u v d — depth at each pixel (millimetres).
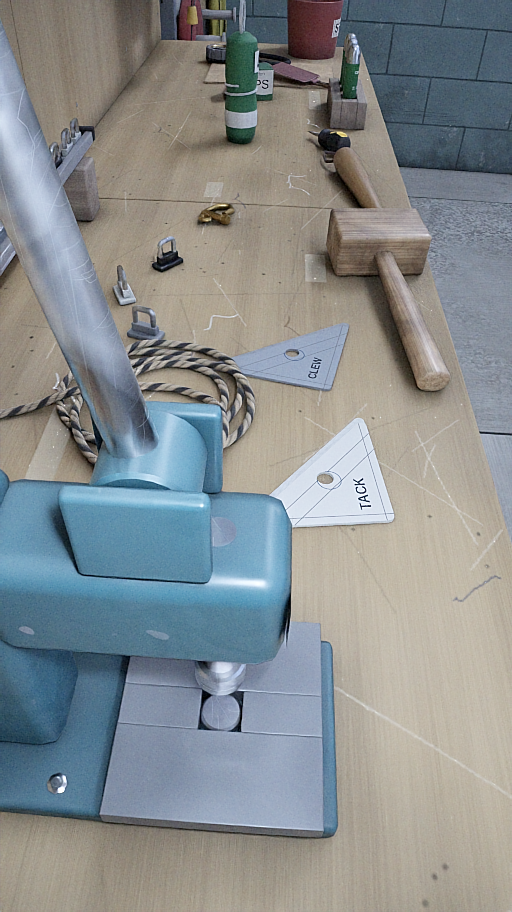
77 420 569
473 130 3213
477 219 2931
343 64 1227
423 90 3095
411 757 383
